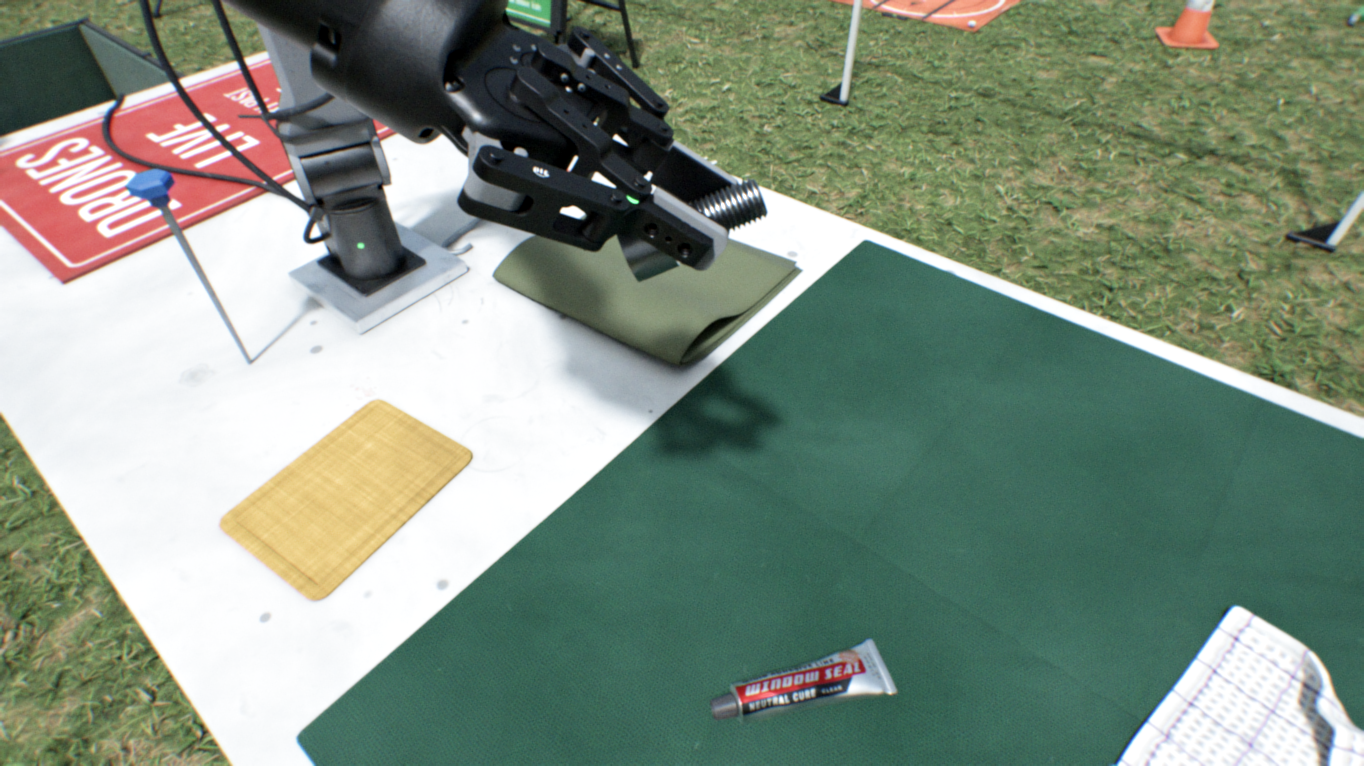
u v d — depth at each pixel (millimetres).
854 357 692
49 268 835
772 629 500
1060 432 618
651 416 647
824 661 466
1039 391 653
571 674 482
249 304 783
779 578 528
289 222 900
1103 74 2885
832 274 787
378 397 675
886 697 465
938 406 644
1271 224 2101
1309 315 1818
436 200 927
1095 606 504
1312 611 496
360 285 769
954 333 712
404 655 495
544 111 285
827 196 2270
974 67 2975
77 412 673
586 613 513
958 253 2055
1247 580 514
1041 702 459
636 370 691
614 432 635
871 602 511
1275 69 2866
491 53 297
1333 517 549
